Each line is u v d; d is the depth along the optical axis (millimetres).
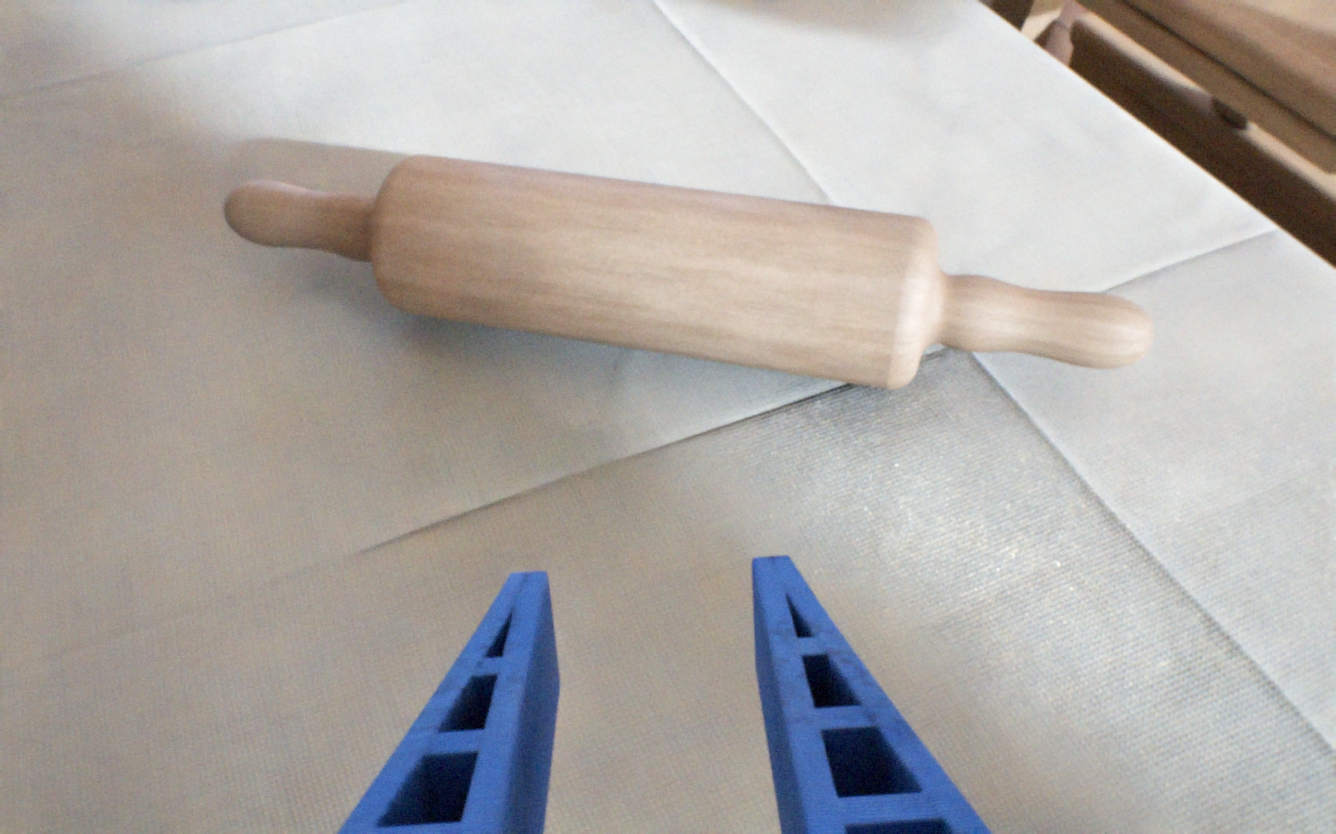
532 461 268
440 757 88
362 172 352
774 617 105
